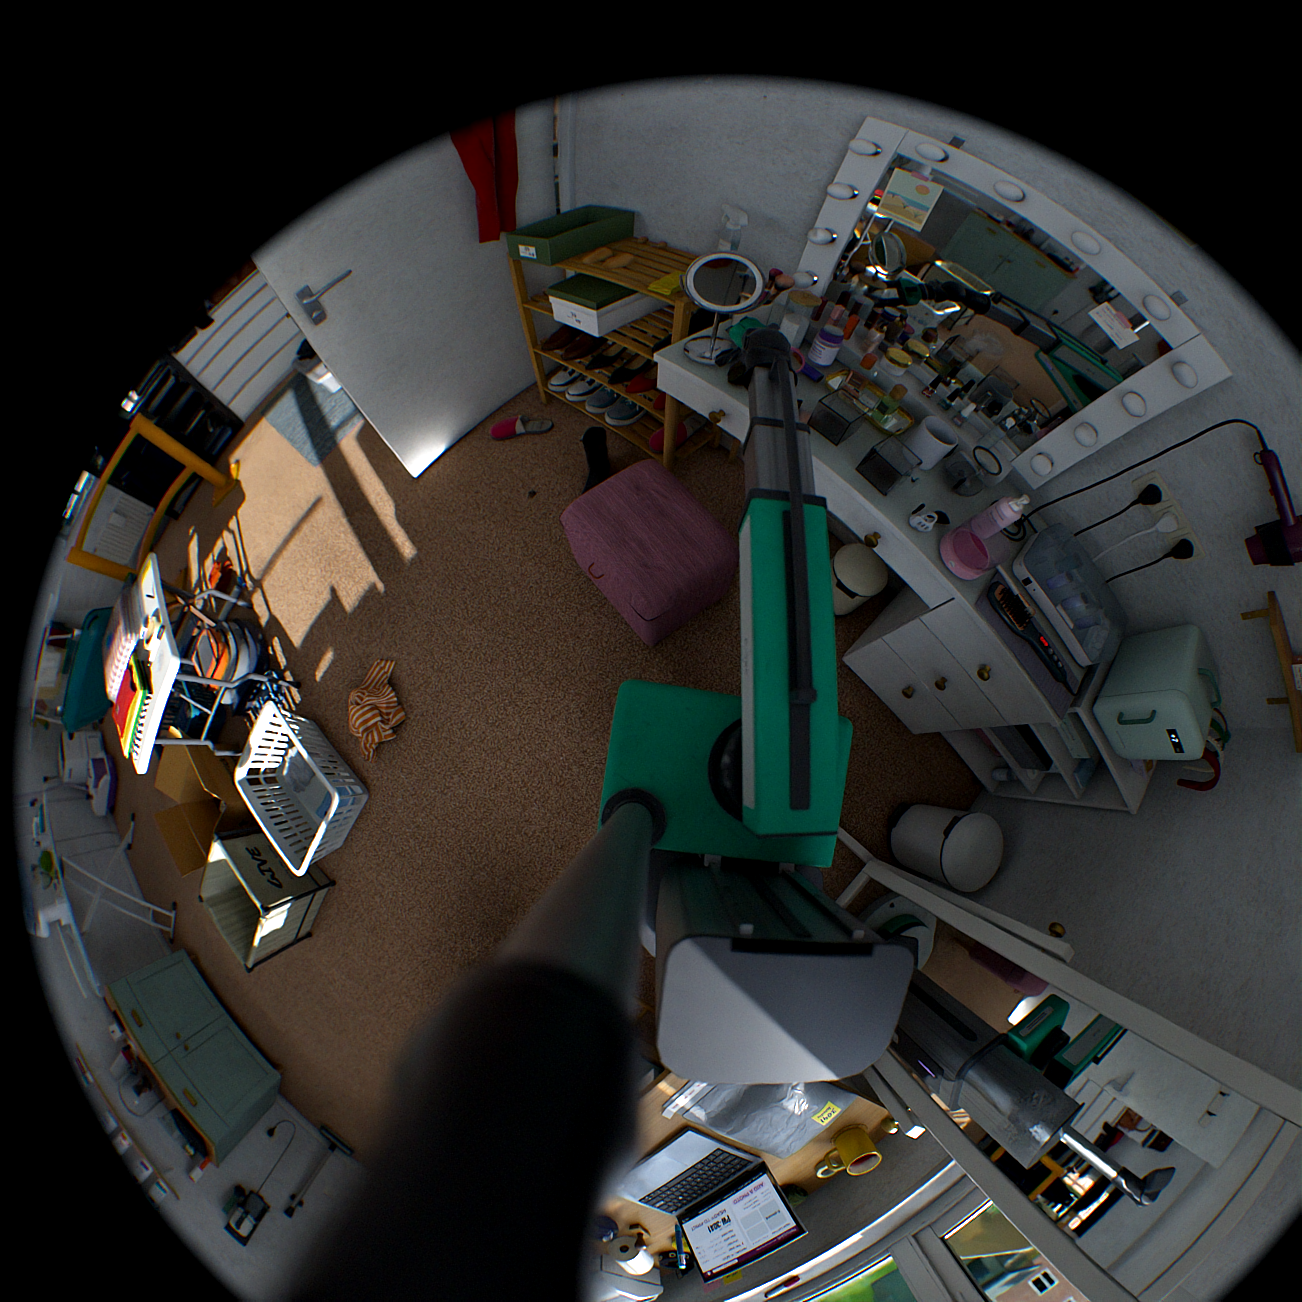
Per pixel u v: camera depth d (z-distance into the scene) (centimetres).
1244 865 48.6
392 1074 5.6
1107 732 77.8
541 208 36.0
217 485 80.3
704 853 61.3
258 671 104.3
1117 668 75.1
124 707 34.1
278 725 114.4
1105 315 21.0
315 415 98.7
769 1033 36.7
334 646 118.0
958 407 64.8
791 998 36.8
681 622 122.4
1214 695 56.1
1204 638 55.1
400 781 126.4
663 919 48.3
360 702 112.8
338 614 117.3
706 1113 71.8
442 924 131.0
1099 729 80.9
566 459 128.7
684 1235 66.1
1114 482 54.1
